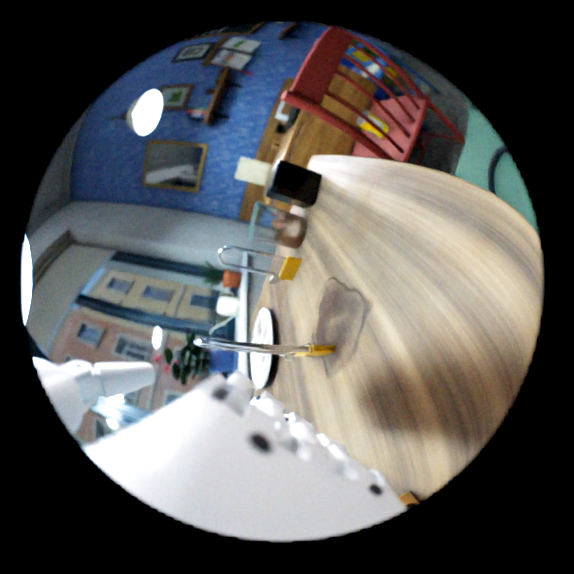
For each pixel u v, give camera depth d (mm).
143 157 1154
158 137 1075
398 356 101
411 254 106
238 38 420
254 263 1263
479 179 170
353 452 101
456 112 298
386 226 133
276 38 494
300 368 234
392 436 78
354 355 144
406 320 102
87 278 704
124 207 1314
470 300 60
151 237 1087
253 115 1151
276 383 308
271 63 771
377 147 348
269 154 1406
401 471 53
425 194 93
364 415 110
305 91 223
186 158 1288
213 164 1399
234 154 1375
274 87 974
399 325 107
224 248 266
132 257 1048
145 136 1016
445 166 535
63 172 637
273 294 434
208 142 1249
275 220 1554
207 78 787
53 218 682
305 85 212
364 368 128
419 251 100
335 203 221
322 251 238
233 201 1676
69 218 824
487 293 50
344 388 143
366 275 151
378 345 121
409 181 107
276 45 586
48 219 620
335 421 138
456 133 275
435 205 86
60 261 629
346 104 259
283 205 816
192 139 1192
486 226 50
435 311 82
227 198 1645
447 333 71
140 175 1262
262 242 1582
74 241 815
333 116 271
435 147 564
